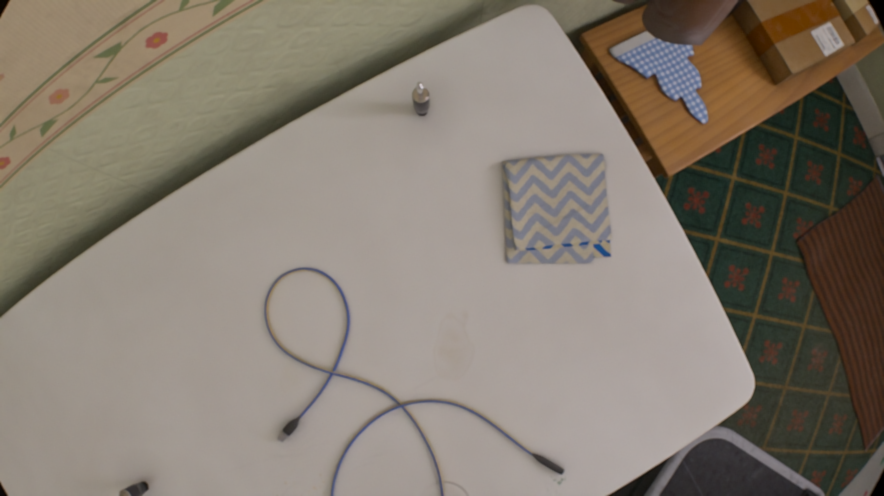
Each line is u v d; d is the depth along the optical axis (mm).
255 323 659
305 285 662
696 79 964
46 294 665
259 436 645
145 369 654
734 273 1393
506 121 678
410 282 661
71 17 354
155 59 480
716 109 965
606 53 977
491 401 647
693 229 1405
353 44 668
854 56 977
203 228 671
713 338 650
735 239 1401
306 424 646
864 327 1364
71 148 519
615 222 665
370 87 685
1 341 659
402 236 666
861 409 1335
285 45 590
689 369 646
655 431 640
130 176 658
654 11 656
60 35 363
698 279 657
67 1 334
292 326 658
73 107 462
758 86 969
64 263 760
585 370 649
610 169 671
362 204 671
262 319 659
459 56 687
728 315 1382
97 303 663
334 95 777
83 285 666
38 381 653
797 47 906
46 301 664
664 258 660
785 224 1403
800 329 1375
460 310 657
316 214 670
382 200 671
